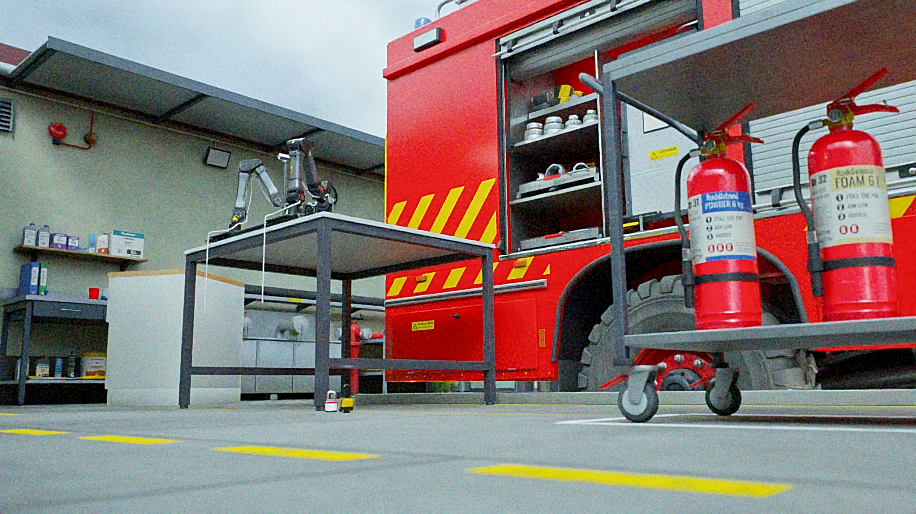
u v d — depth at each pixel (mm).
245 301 8174
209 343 5397
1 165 6669
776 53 1721
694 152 1968
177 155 7911
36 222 6820
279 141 8459
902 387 4764
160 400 5086
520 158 4689
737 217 1831
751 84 1896
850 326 1426
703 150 1954
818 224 1688
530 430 1487
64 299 6288
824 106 3271
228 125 7931
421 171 4957
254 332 8225
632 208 3991
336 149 8765
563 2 4283
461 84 4799
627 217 3954
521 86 4796
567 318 4127
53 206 6944
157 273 5255
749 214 1850
